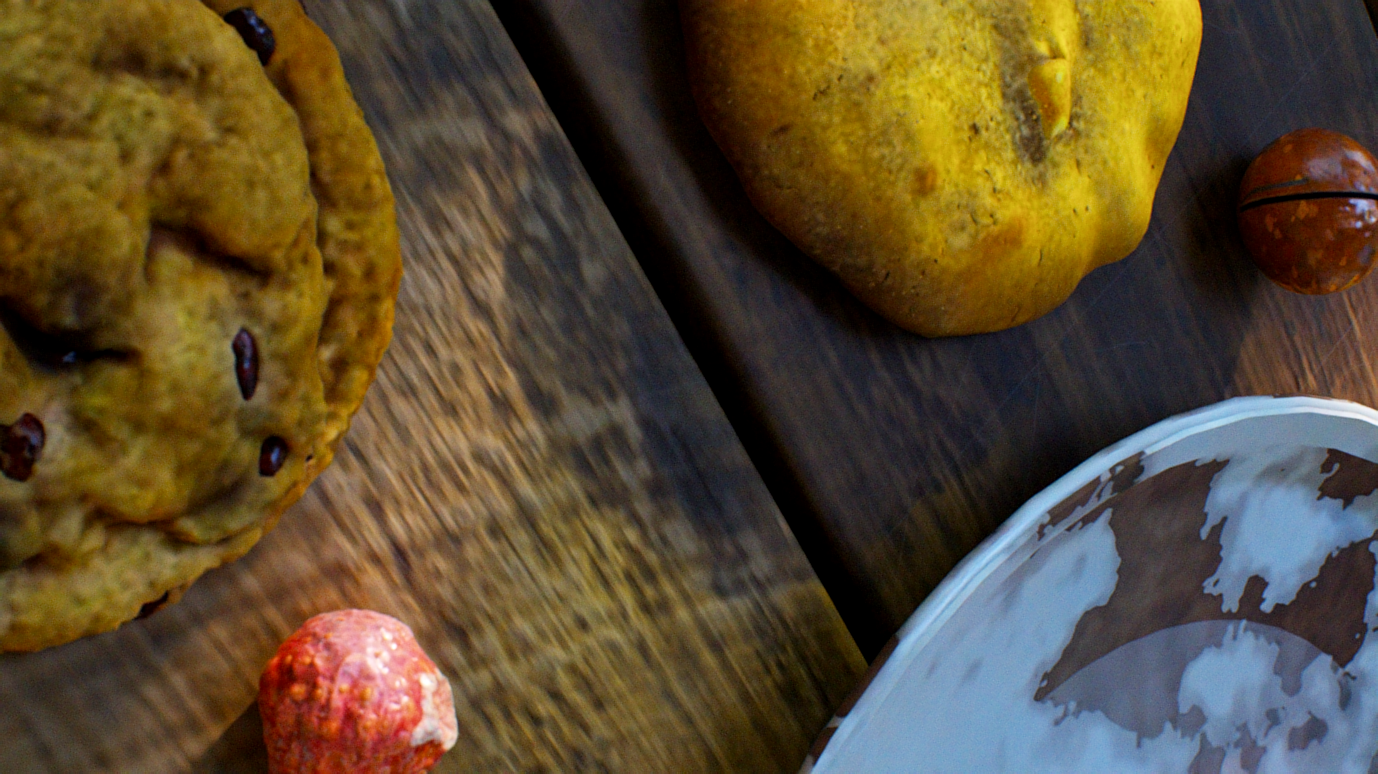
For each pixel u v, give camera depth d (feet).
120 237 0.545
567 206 0.698
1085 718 0.847
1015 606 0.786
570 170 0.697
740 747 0.756
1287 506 0.890
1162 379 0.883
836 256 0.736
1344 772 0.970
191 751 0.626
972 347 0.812
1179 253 0.885
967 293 0.761
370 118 0.651
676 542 0.733
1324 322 0.954
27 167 0.530
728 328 0.741
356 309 0.625
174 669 0.621
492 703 0.691
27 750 0.592
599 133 0.708
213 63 0.568
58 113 0.539
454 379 0.676
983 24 0.751
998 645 0.788
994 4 0.753
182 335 0.563
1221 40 0.897
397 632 0.628
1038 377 0.836
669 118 0.719
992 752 0.815
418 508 0.670
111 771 0.609
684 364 0.730
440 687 0.633
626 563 0.721
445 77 0.666
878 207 0.732
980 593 0.741
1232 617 0.902
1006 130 0.760
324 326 0.624
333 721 0.597
